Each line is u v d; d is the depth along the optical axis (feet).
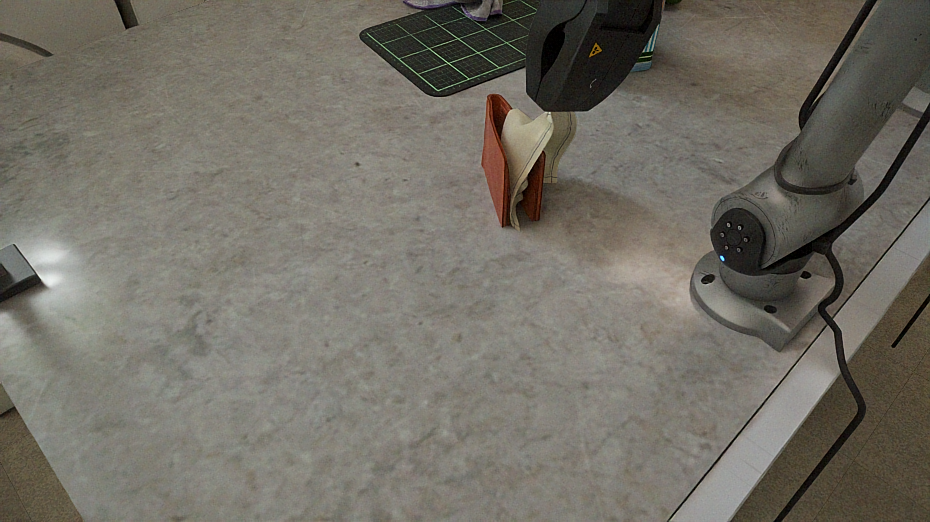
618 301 2.042
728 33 3.219
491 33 3.210
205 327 1.978
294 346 1.928
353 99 2.830
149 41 3.188
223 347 1.927
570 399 1.801
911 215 2.307
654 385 1.831
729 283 1.971
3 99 2.841
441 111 2.764
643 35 1.897
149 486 1.634
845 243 2.213
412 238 2.238
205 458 1.685
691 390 1.819
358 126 2.692
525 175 2.125
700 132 2.653
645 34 1.898
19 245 2.223
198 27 3.284
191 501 1.608
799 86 2.886
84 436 1.730
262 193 2.404
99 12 3.693
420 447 1.704
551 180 2.435
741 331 1.949
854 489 4.248
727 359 1.890
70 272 2.136
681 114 2.741
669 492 1.618
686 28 3.256
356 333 1.960
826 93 1.536
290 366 1.880
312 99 2.831
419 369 1.871
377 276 2.118
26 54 3.455
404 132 2.662
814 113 1.580
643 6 1.833
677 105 2.788
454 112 2.759
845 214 1.787
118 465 1.673
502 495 1.615
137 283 2.102
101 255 2.189
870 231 2.253
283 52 3.109
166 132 2.669
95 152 2.578
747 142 2.606
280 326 1.980
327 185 2.434
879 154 2.549
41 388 1.832
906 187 2.412
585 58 1.837
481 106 2.789
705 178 2.453
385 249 2.203
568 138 2.291
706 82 2.912
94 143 2.619
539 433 1.730
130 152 2.577
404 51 3.093
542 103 1.972
